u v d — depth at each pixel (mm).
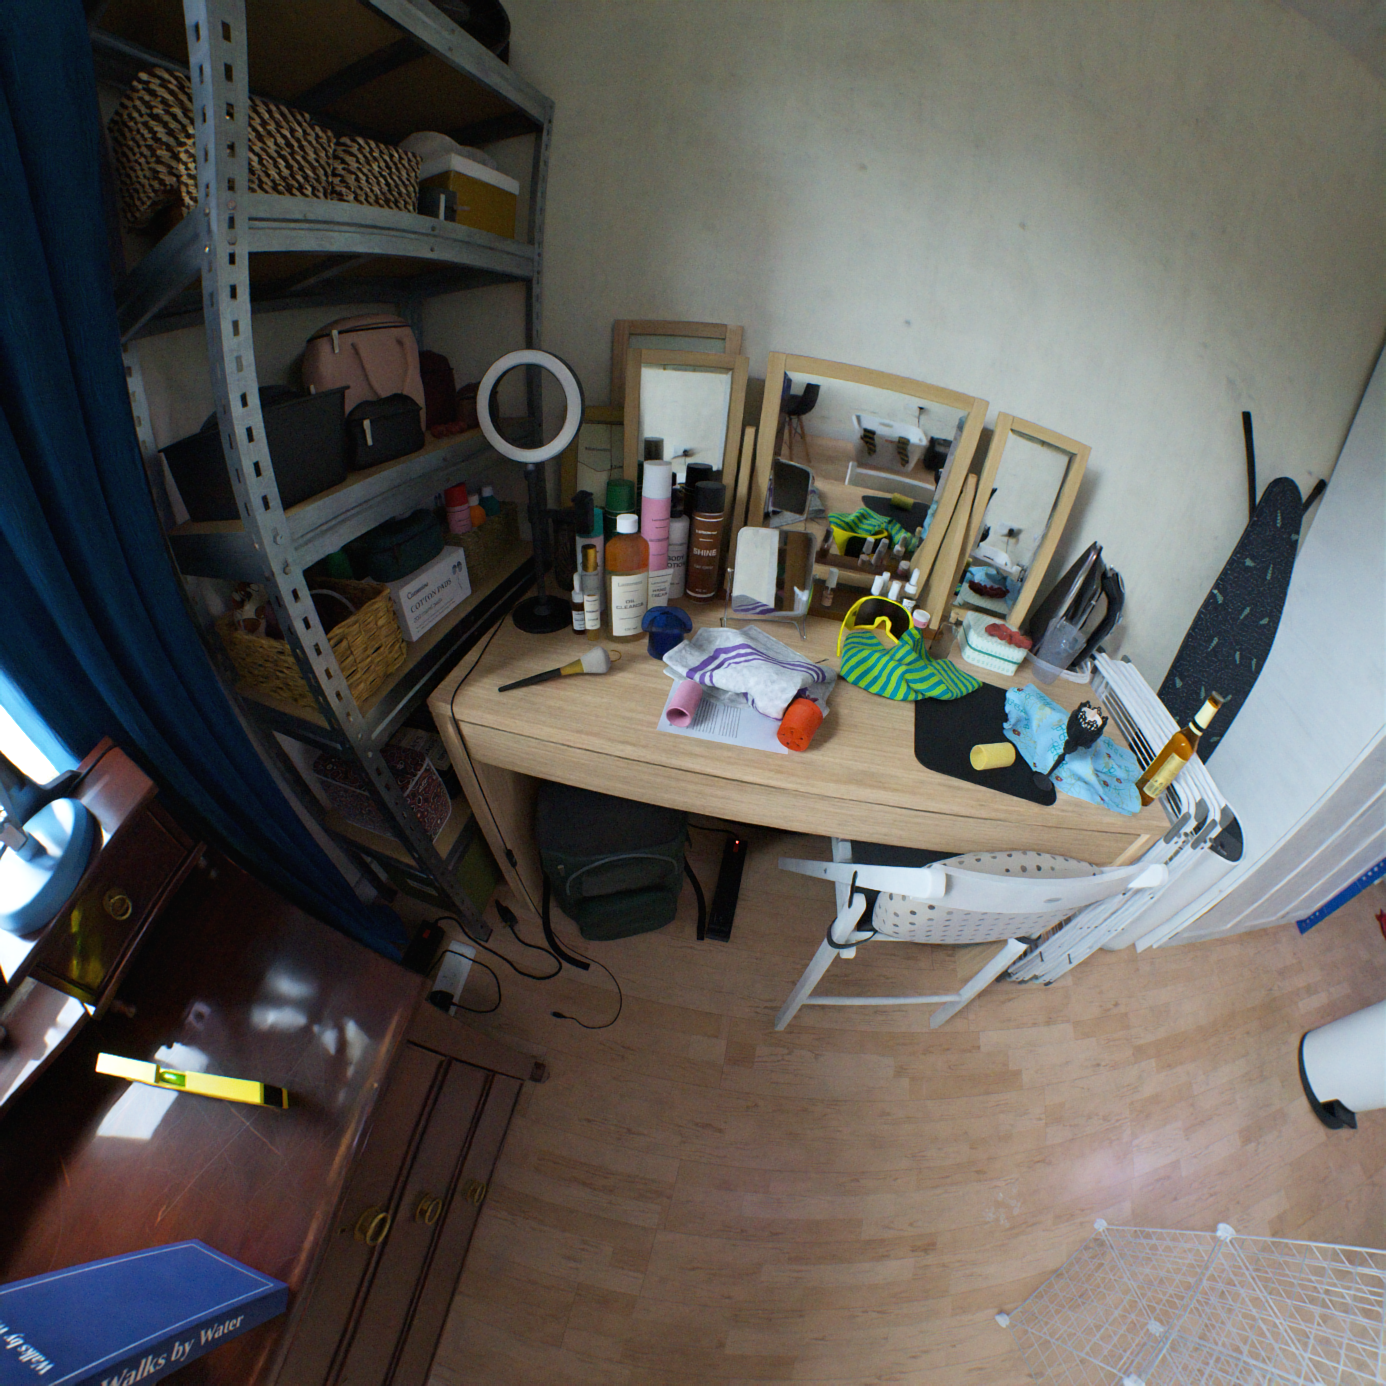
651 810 866
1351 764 354
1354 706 361
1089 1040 779
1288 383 341
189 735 412
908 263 567
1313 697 497
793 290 649
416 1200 253
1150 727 643
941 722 666
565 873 904
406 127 359
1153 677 933
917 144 397
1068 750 521
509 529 958
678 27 283
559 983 963
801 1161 659
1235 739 782
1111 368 555
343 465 456
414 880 962
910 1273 394
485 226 515
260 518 332
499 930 1046
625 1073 812
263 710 563
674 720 628
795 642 812
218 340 205
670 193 554
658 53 330
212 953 261
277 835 582
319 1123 187
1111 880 433
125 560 303
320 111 218
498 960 984
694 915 1142
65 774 190
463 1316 278
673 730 618
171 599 357
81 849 156
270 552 357
